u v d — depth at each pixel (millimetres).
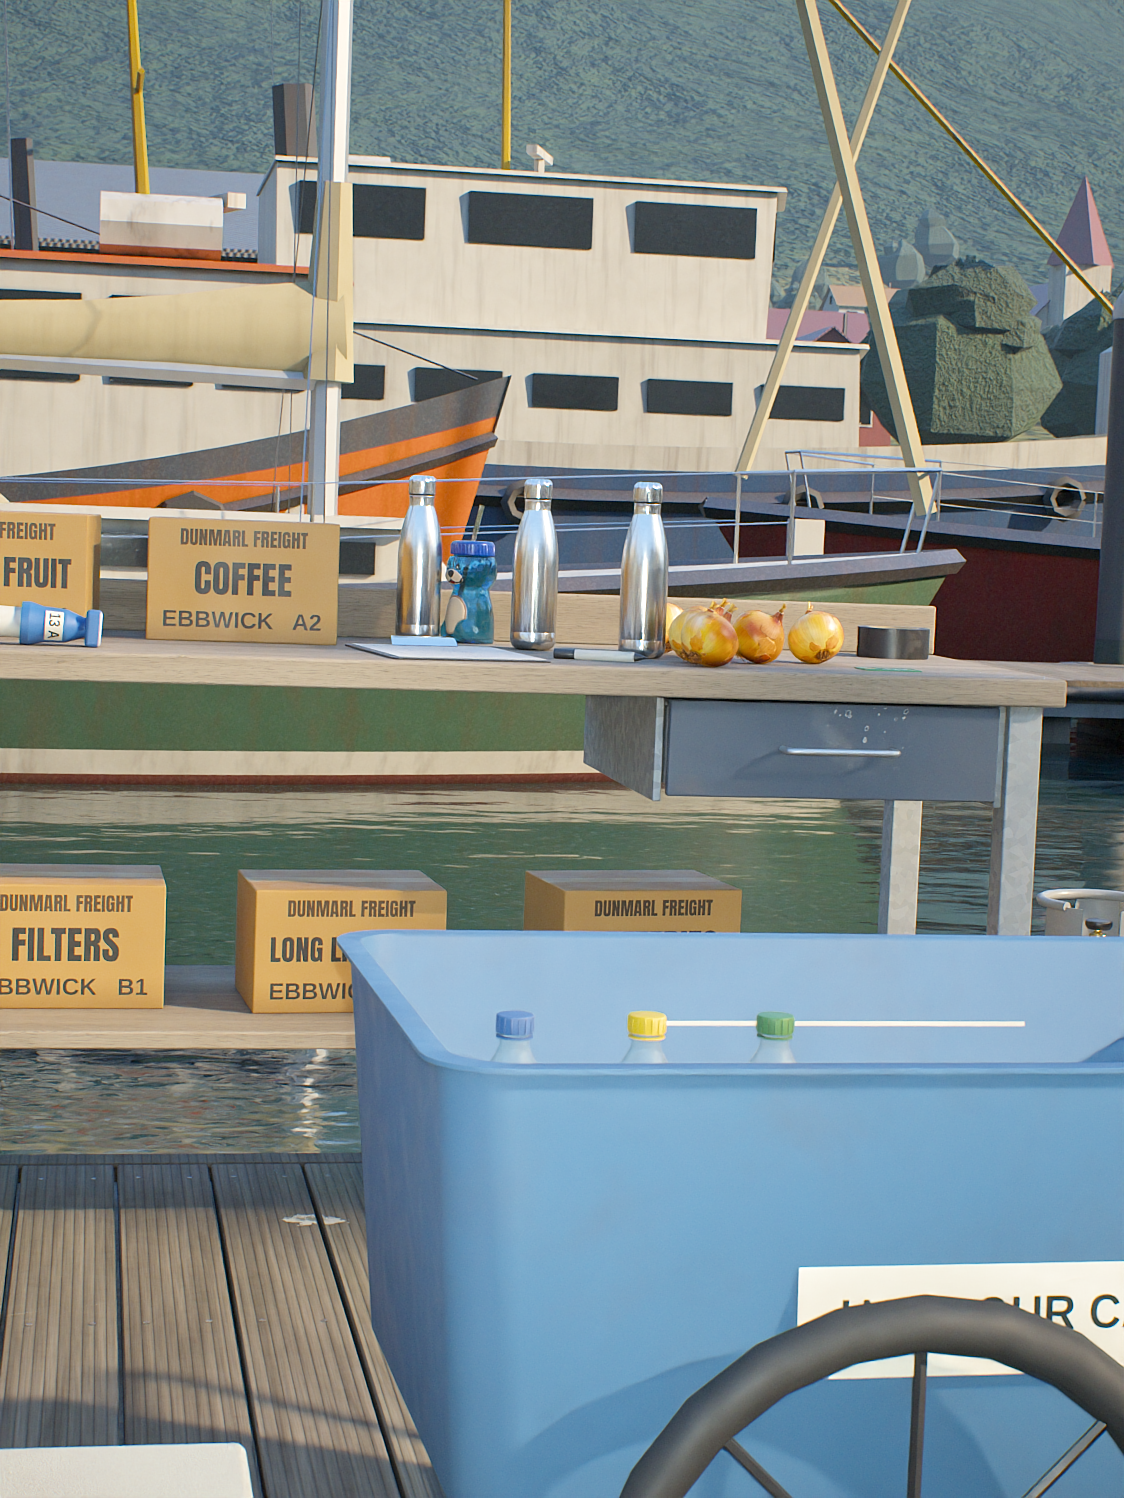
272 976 3695
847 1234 1921
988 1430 1976
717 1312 1911
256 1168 4101
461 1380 1903
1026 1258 1956
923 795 3666
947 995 2513
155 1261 3579
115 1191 4046
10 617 3497
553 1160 1862
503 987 2418
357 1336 3297
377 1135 2235
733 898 3872
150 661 3437
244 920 3795
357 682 3488
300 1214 3845
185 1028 3574
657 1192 1883
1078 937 2559
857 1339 1849
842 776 3643
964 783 3676
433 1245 1947
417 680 3502
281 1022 3642
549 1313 1883
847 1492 1960
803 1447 1945
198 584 3782
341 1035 3592
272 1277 3526
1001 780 3706
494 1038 2417
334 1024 3643
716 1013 2463
